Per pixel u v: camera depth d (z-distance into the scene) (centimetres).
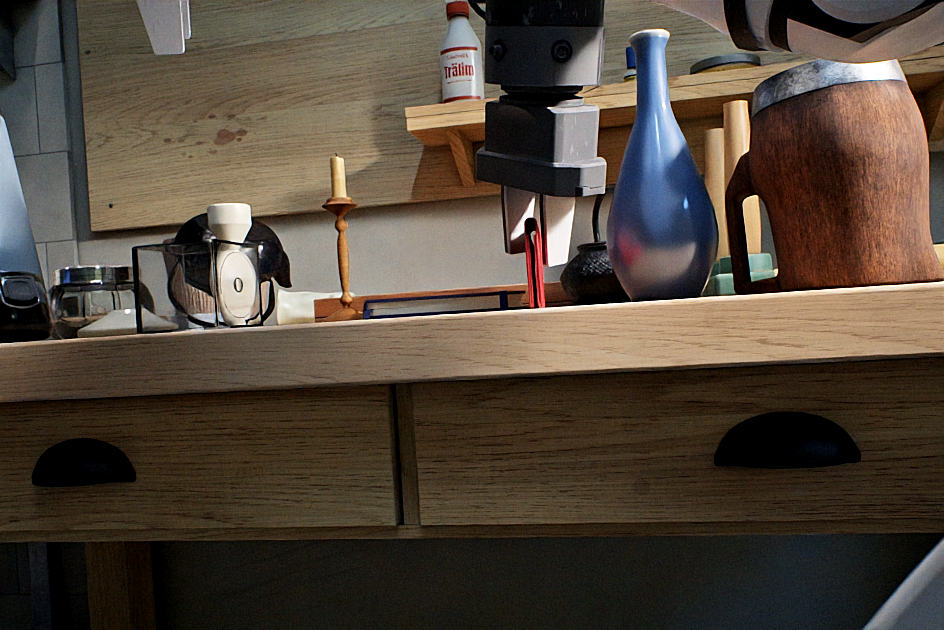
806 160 62.6
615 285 81.4
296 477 70.3
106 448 73.5
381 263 129.5
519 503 66.5
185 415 72.2
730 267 90.6
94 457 72.2
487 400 66.9
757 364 57.6
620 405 64.9
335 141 128.7
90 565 128.4
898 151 61.2
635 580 122.6
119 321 79.2
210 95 132.7
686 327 58.3
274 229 132.9
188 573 136.9
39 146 140.0
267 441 70.7
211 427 71.7
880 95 61.6
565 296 94.8
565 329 60.0
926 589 18.8
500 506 66.9
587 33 59.5
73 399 74.4
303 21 129.4
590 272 82.2
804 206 63.7
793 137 63.2
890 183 61.3
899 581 115.5
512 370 60.8
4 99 141.2
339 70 128.4
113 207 136.4
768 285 70.2
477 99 117.3
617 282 81.3
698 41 117.8
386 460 68.7
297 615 133.2
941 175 113.7
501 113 64.3
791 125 63.4
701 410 63.7
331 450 69.6
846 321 56.3
